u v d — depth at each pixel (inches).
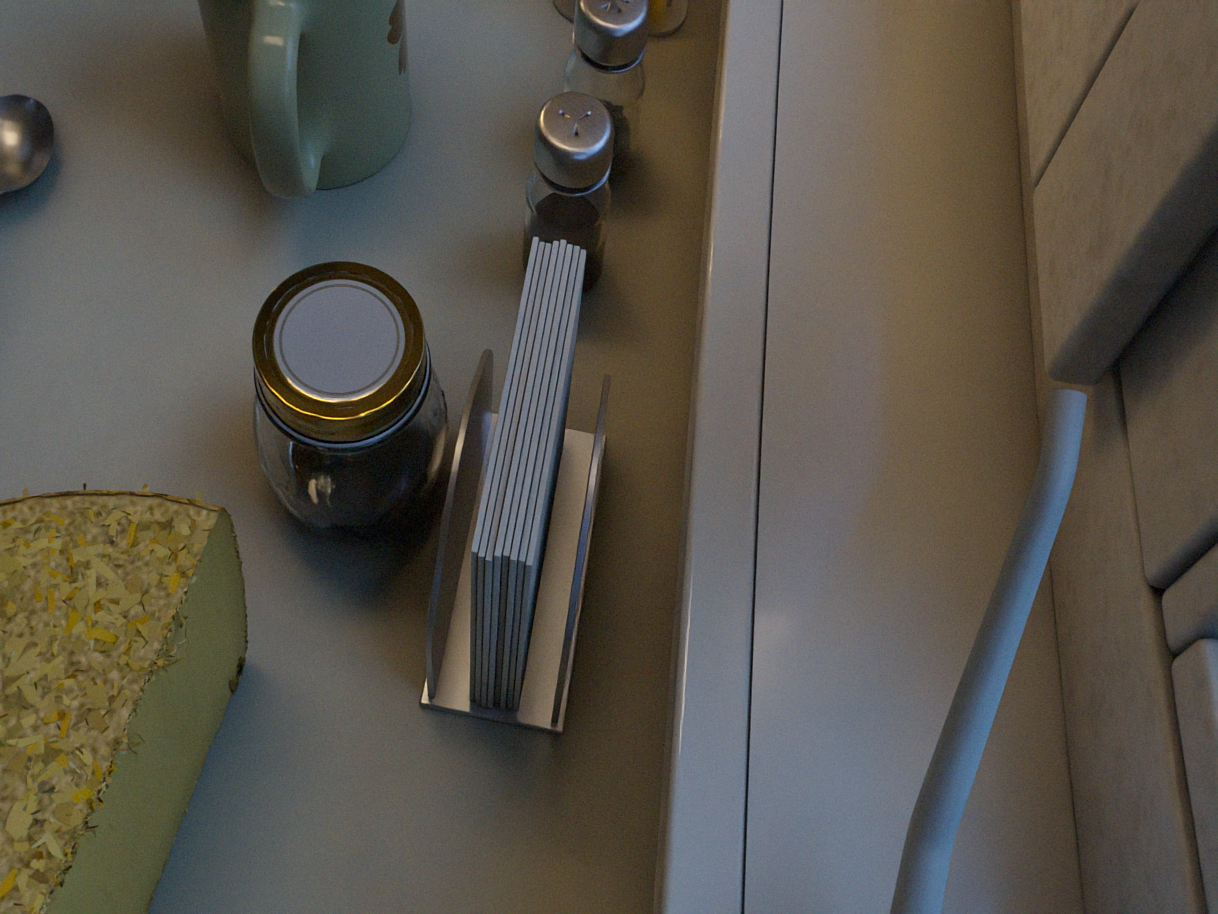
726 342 17.12
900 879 12.17
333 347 18.11
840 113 19.39
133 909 16.89
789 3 20.40
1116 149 13.87
